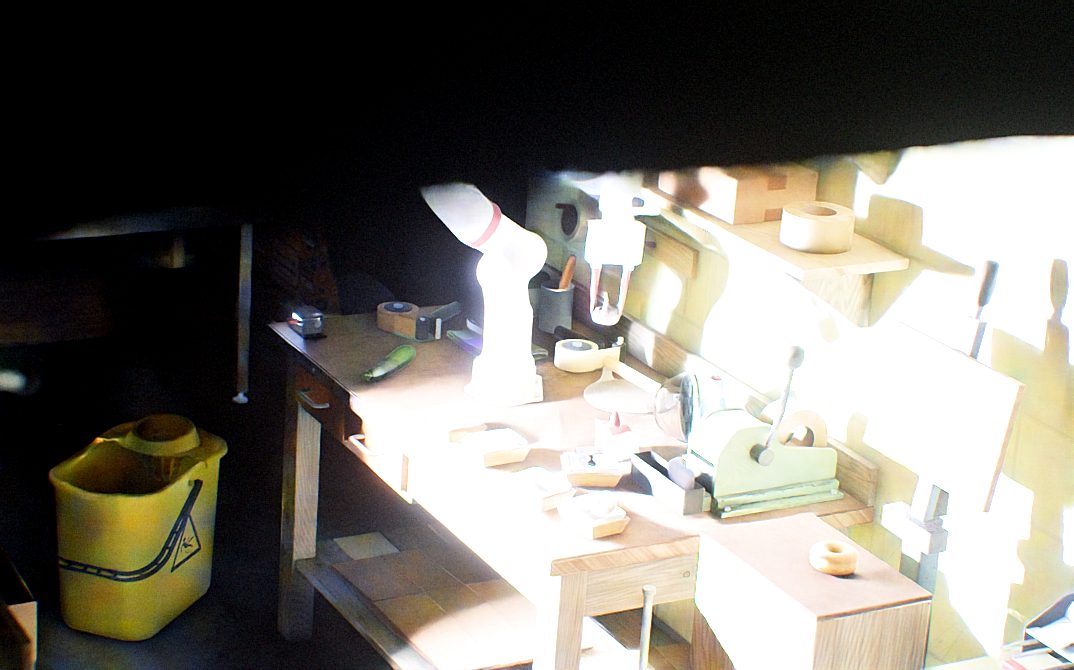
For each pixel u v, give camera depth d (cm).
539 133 33.2
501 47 32.7
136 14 30.5
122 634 598.3
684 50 34.2
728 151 35.2
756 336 533.1
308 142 31.5
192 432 613.6
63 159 29.9
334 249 681.1
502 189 33.7
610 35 33.6
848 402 503.9
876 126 36.3
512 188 33.8
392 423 523.4
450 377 554.2
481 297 660.0
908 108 36.4
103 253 905.2
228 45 30.9
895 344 460.6
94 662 587.7
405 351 555.3
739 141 35.1
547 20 33.3
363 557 599.6
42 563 639.9
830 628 425.9
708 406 514.4
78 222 30.7
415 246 642.8
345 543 607.0
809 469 497.0
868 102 35.9
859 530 505.4
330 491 699.0
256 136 31.0
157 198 30.9
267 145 31.2
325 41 31.6
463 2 32.8
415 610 566.2
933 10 36.5
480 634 556.1
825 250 477.8
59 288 773.8
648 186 35.2
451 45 32.4
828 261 473.6
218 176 31.1
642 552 470.2
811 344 514.0
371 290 671.9
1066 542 446.2
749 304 534.3
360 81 31.7
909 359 456.7
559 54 33.2
